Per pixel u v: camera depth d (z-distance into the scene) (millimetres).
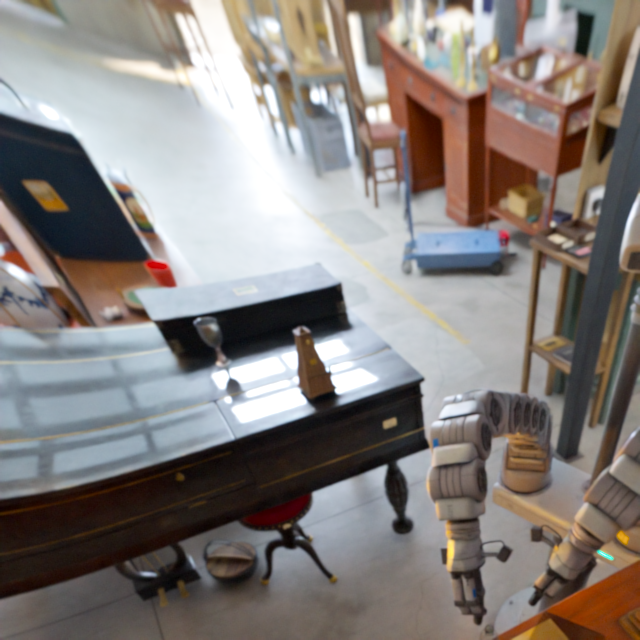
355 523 2718
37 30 7442
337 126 6453
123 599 2423
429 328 4127
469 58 5207
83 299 2621
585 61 4487
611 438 1379
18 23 7400
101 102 6810
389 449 2046
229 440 1656
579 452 3044
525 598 2309
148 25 7905
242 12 6855
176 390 1851
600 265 2181
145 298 2024
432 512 2759
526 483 1518
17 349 1959
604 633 1113
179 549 2286
